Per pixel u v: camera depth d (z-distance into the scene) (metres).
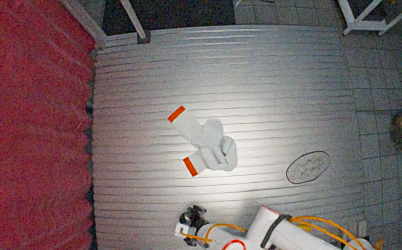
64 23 0.734
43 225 0.555
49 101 0.665
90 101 1.754
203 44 0.978
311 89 0.926
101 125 0.919
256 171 0.873
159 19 1.859
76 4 0.708
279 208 0.846
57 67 0.705
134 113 0.927
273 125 0.902
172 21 1.850
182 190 0.868
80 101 0.882
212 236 0.573
